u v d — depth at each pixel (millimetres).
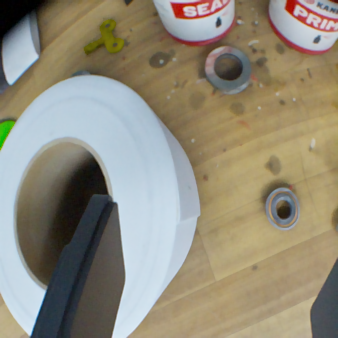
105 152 136
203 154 227
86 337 61
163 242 147
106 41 196
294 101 201
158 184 138
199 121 219
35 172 153
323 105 197
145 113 129
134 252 149
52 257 190
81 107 129
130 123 130
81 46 202
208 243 248
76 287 56
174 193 140
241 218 239
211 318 266
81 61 208
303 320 255
